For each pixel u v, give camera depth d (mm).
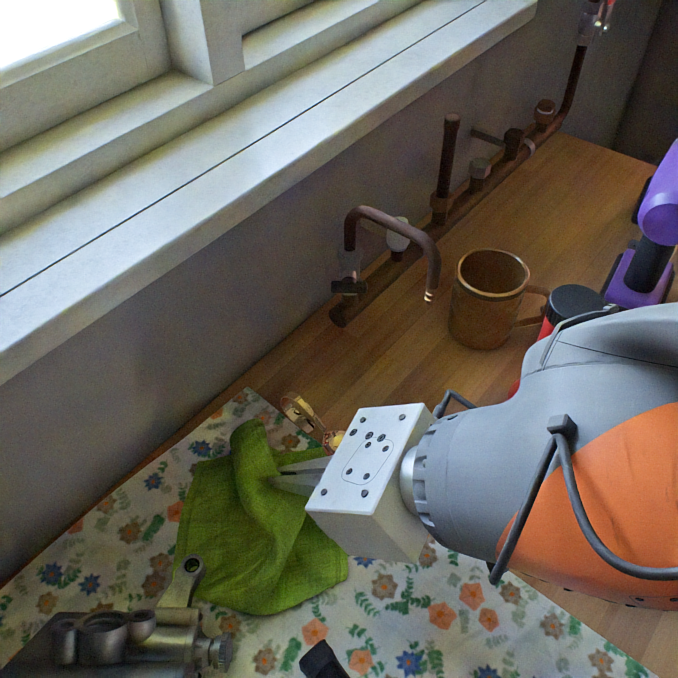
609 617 567
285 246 700
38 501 582
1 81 495
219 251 615
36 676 482
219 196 527
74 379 545
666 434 322
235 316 687
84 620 512
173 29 580
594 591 344
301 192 676
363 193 781
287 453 677
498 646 551
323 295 821
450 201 760
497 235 921
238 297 675
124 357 581
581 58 910
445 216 777
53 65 519
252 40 658
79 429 579
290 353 773
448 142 702
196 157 565
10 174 501
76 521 630
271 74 645
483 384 741
